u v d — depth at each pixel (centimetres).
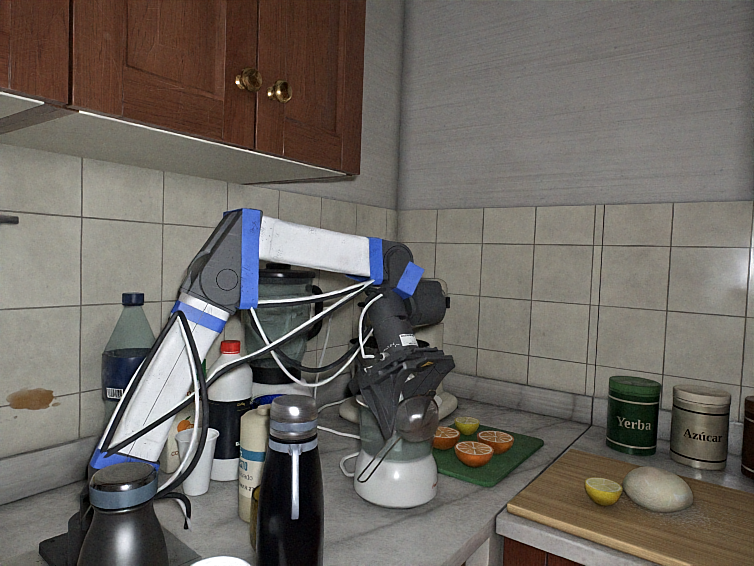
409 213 162.8
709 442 103.7
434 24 157.6
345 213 144.4
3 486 79.9
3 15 50.7
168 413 61.2
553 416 136.1
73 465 88.1
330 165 90.0
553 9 136.7
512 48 143.4
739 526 78.5
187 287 67.1
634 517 80.1
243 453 77.3
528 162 141.2
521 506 82.3
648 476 84.0
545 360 138.4
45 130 68.2
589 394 132.0
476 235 149.5
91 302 90.3
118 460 59.0
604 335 129.7
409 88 163.1
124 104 60.6
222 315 64.4
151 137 70.1
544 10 138.0
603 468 99.0
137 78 61.6
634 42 125.5
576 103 133.6
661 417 121.5
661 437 121.6
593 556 73.7
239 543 71.9
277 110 79.6
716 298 115.9
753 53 111.9
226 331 113.9
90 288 90.0
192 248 105.9
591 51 131.3
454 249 153.7
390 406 72.9
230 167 92.6
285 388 99.6
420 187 161.3
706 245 116.8
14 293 80.8
